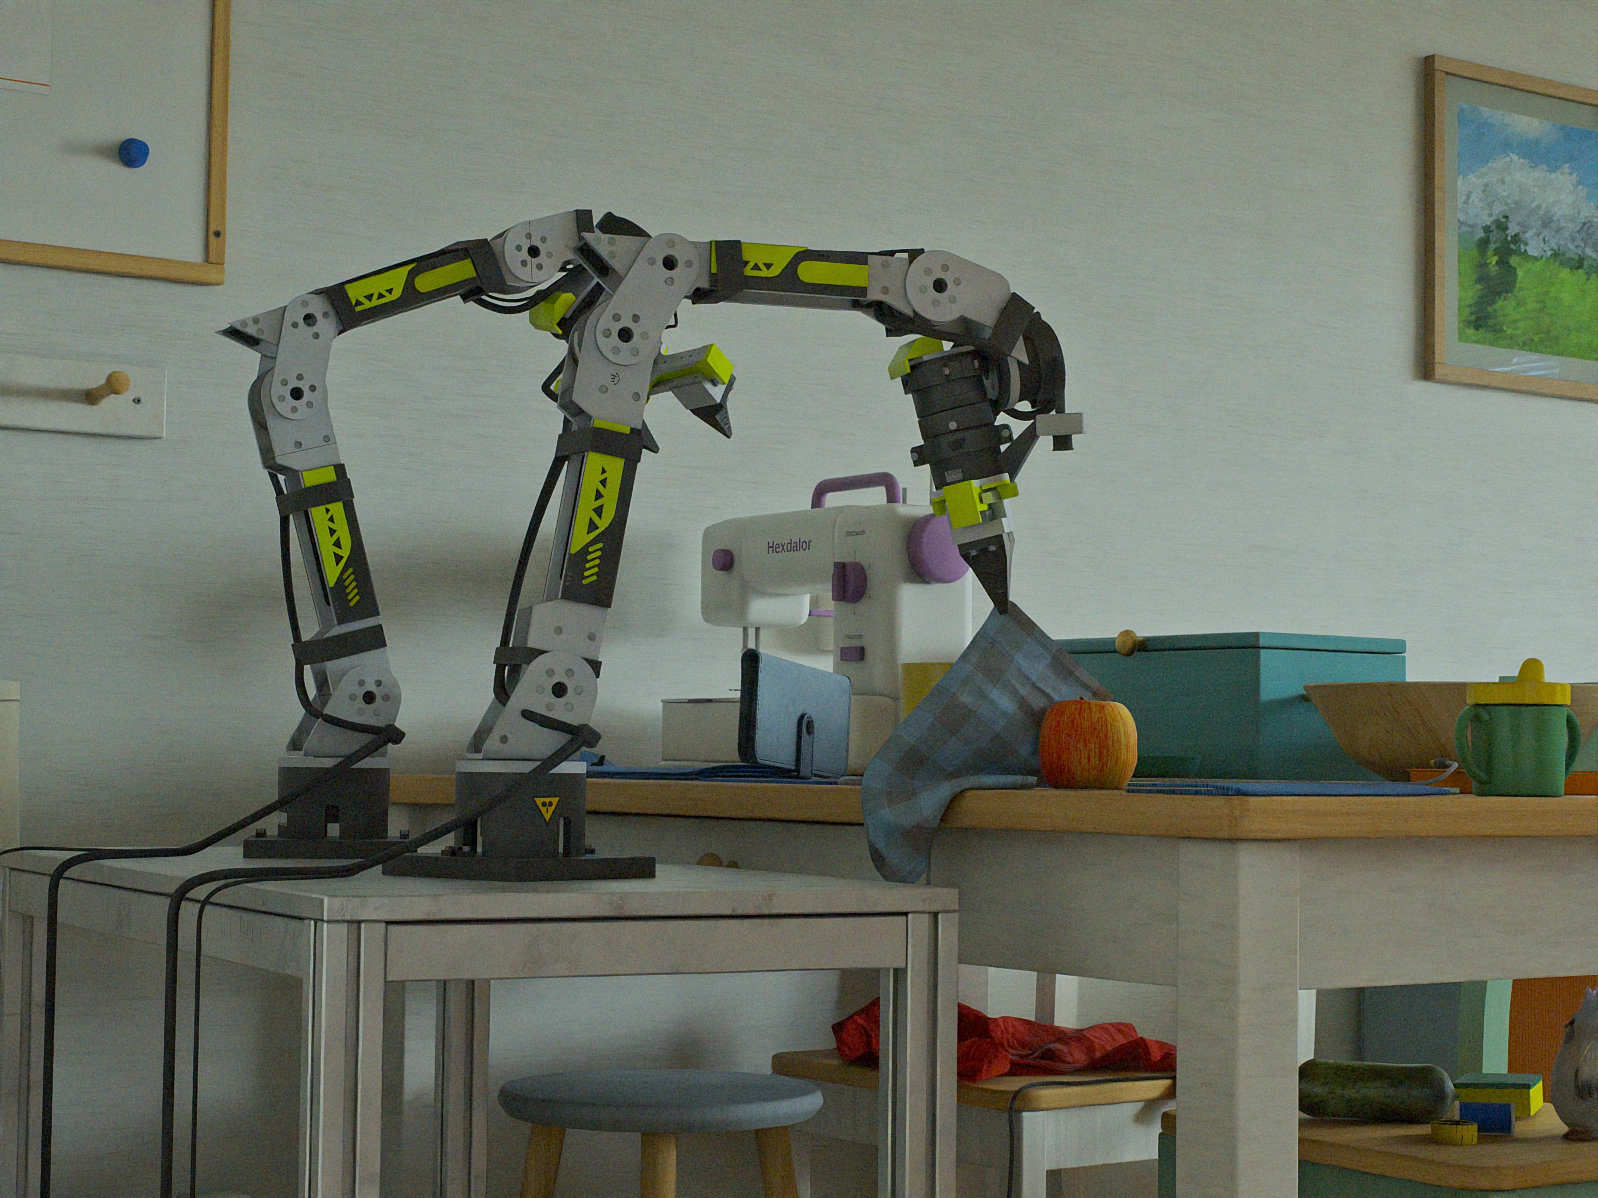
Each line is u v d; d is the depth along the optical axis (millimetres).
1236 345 3663
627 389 2047
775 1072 3011
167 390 2814
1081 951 2029
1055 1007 3234
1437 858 2014
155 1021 2782
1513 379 3939
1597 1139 2406
